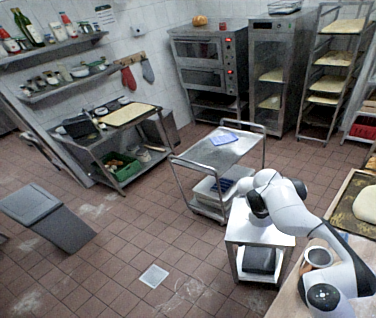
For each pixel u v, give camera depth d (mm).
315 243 1254
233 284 2025
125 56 2779
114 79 2794
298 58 2678
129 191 3015
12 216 1846
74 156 2751
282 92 2804
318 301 488
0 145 4245
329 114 3201
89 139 2338
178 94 3699
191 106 3806
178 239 2414
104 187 3121
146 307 1951
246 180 1134
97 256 2353
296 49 2536
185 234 2452
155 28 2924
